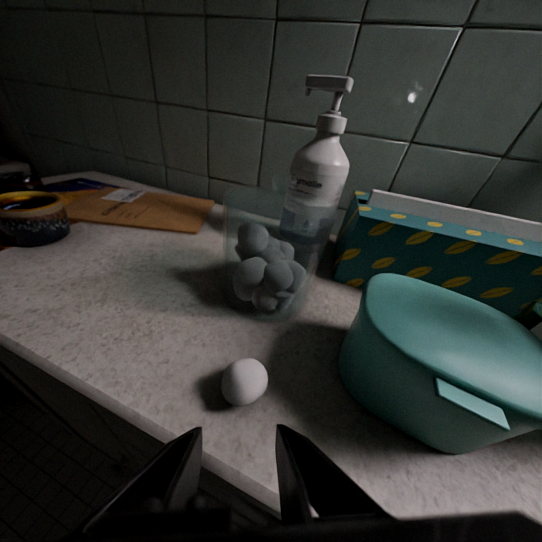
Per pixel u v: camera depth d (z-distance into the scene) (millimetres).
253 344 173
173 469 80
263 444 121
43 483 647
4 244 236
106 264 231
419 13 236
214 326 183
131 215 325
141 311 186
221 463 113
